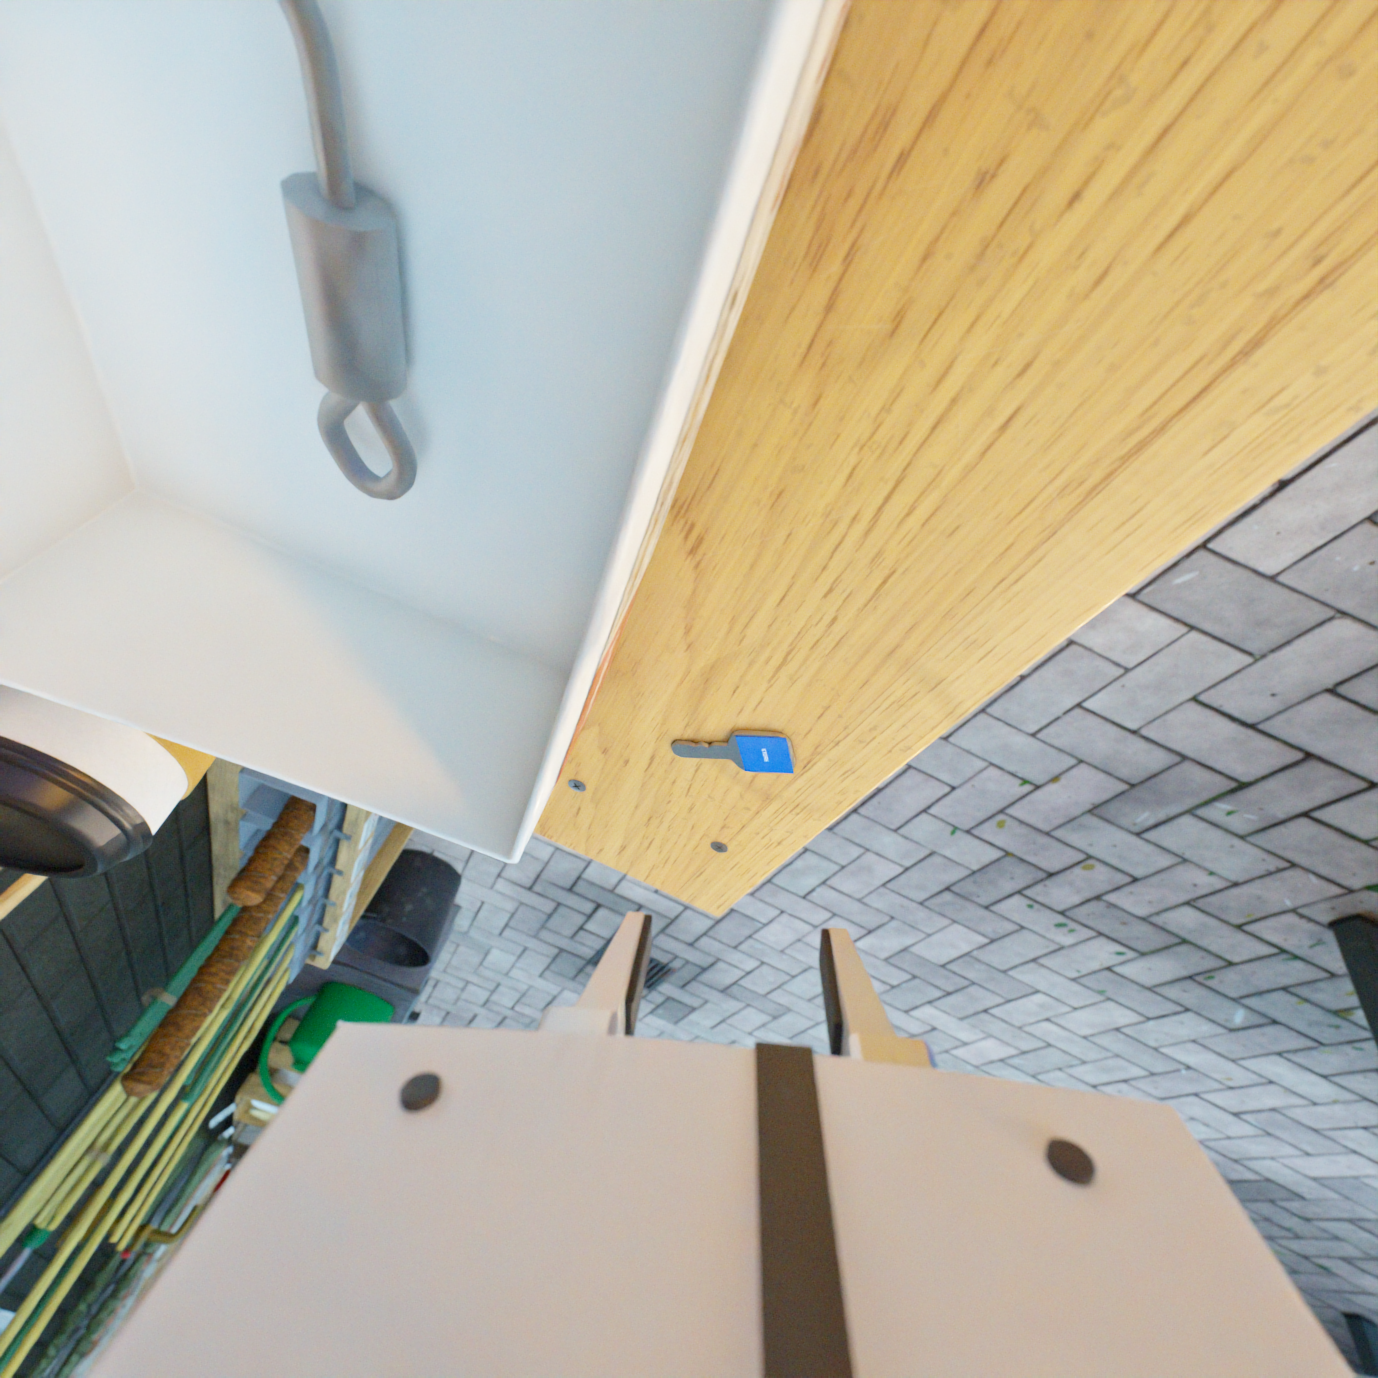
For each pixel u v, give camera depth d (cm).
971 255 17.9
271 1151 12.2
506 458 24.1
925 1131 12.5
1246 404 18.8
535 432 23.2
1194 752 143.3
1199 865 164.1
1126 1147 12.6
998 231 17.5
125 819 26.4
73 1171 139.5
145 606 26.7
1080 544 21.9
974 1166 12.1
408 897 237.6
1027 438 20.2
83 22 19.5
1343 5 14.9
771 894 215.6
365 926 252.3
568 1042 13.9
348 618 28.8
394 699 27.4
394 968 254.1
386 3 17.5
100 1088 173.2
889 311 19.0
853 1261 10.8
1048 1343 10.2
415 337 22.2
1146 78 15.7
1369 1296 285.1
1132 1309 10.6
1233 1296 10.9
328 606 28.8
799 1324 9.5
